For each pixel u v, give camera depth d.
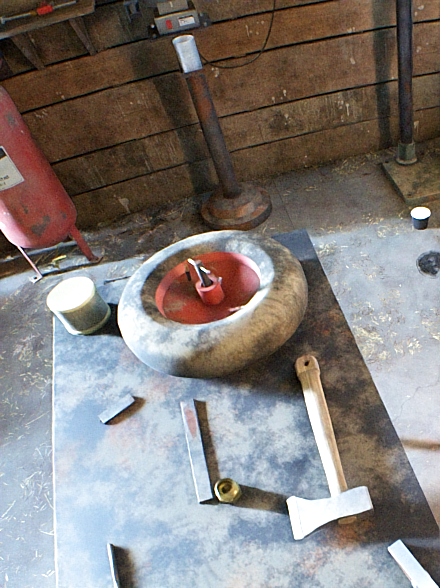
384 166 2.654
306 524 0.748
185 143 2.401
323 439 0.812
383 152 2.764
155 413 0.876
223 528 0.764
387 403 1.920
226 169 2.310
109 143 2.263
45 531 1.693
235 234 0.984
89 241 2.495
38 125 2.076
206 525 0.768
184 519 0.773
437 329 2.102
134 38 1.953
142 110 2.201
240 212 2.428
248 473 0.811
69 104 2.060
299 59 2.266
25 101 1.975
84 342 0.969
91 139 2.217
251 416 0.866
